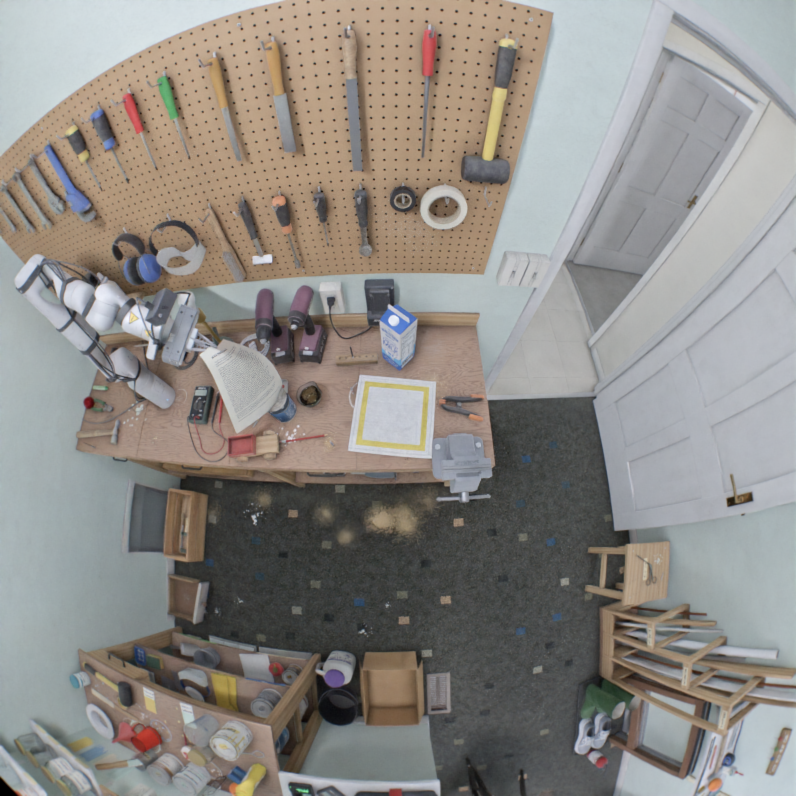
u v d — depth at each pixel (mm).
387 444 1015
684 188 1714
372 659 1299
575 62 379
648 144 1474
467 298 1092
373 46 373
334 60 392
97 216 566
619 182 1822
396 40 365
